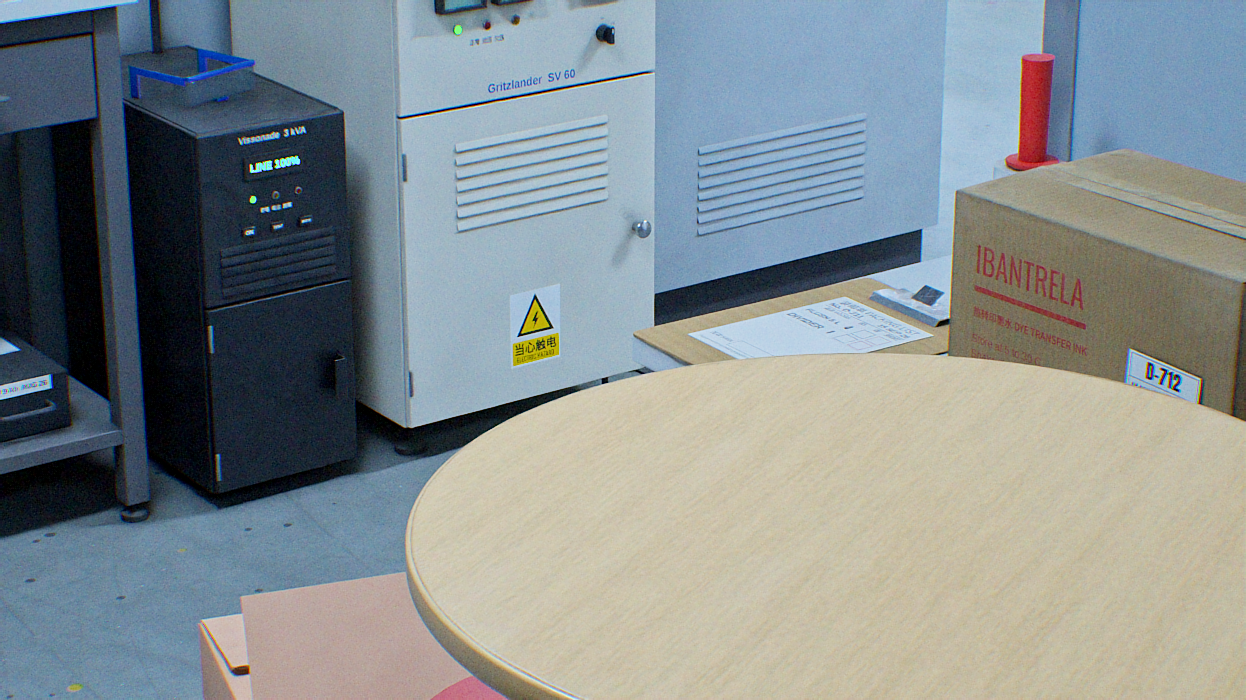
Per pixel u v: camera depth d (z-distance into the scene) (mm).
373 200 4349
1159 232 2332
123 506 4304
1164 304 2280
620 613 1533
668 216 4912
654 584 1569
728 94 4914
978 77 6808
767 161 5012
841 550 1612
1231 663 1474
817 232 5143
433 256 4339
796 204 5090
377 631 2992
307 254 4229
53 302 4600
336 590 2987
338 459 4379
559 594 1556
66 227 4522
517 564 1594
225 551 4143
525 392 4532
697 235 4966
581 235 4507
